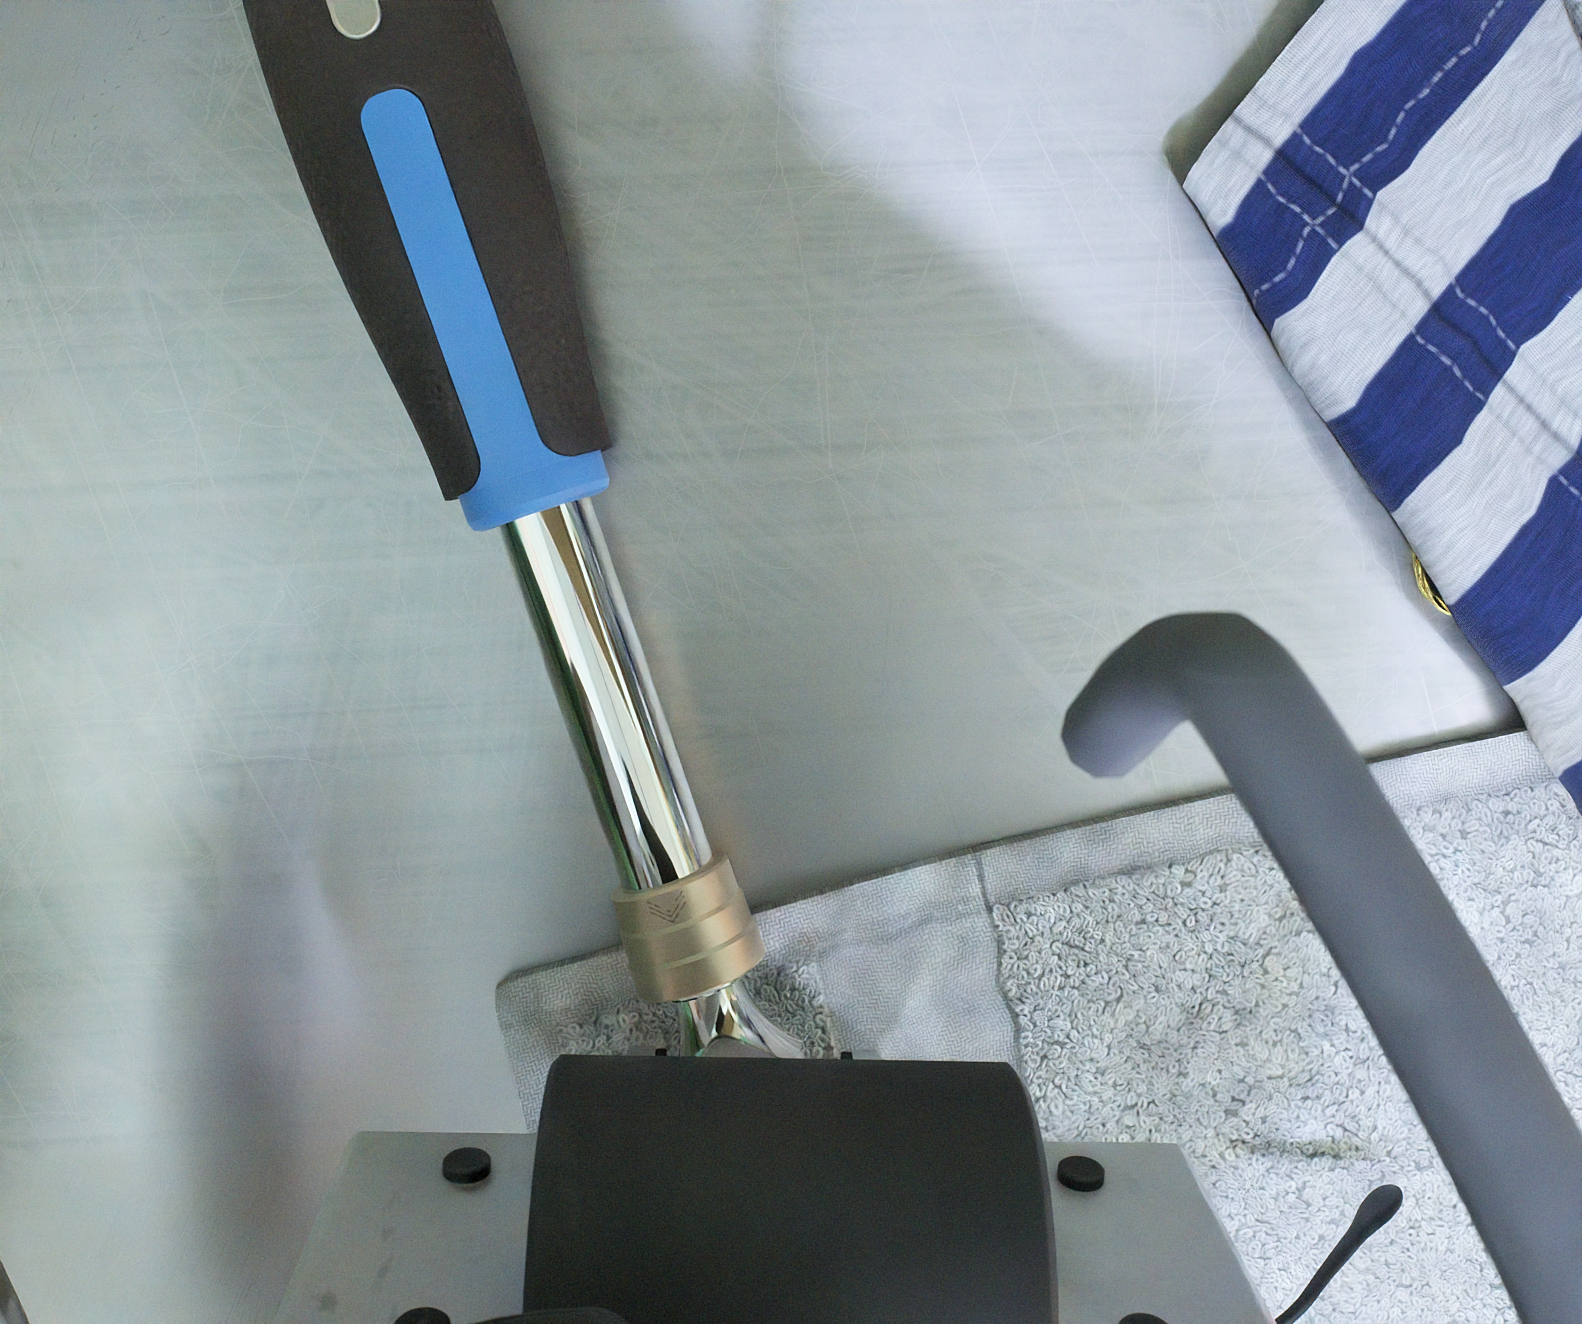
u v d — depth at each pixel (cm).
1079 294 28.9
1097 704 9.3
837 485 29.2
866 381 29.0
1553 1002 30.6
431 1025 30.3
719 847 30.0
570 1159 17.5
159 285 28.3
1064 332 28.9
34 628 29.1
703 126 28.3
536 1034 30.0
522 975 30.0
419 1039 30.4
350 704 29.4
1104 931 30.1
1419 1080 6.9
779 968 30.0
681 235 28.5
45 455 28.6
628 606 29.4
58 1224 30.6
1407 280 27.6
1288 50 27.5
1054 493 29.3
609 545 29.2
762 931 29.9
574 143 28.2
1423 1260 31.2
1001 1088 18.8
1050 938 30.1
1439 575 28.4
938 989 30.2
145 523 28.9
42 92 27.8
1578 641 28.1
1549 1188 6.5
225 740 29.5
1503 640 28.5
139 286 28.3
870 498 29.2
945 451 29.2
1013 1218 17.4
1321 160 27.6
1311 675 30.0
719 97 28.2
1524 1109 6.6
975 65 28.3
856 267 28.7
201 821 29.6
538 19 27.9
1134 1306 18.5
